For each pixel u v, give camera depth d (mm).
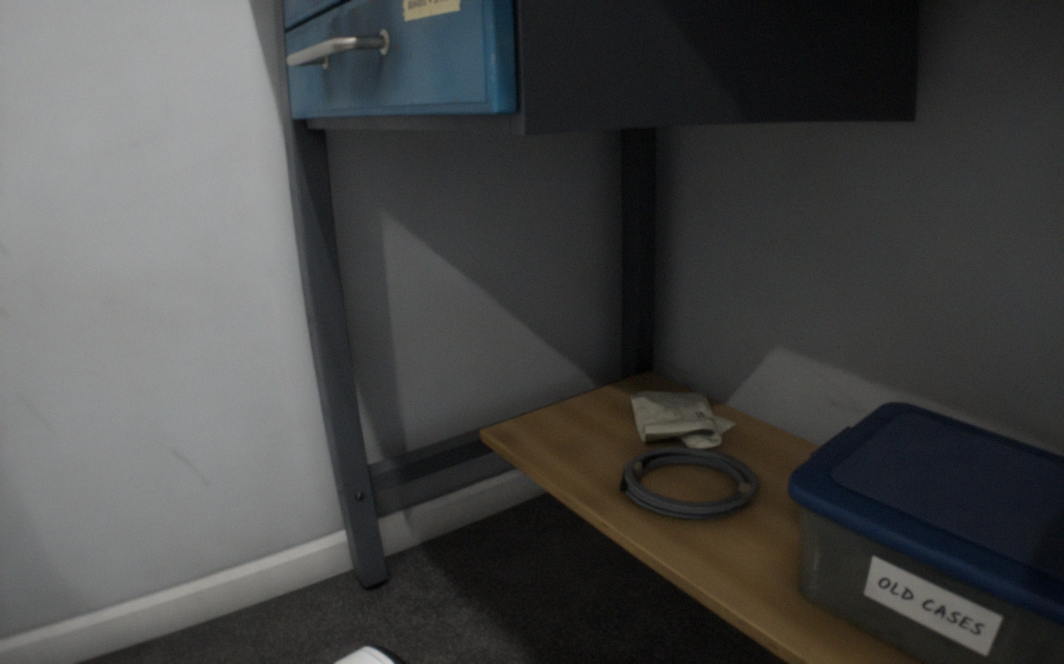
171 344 742
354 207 840
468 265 962
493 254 982
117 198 665
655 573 936
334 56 529
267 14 709
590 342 1138
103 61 617
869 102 554
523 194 985
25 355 639
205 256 743
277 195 777
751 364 997
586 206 1059
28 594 685
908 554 464
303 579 913
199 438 789
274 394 837
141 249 696
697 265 1048
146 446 749
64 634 712
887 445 590
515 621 854
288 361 838
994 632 422
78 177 634
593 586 916
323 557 924
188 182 709
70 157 623
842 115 531
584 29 361
